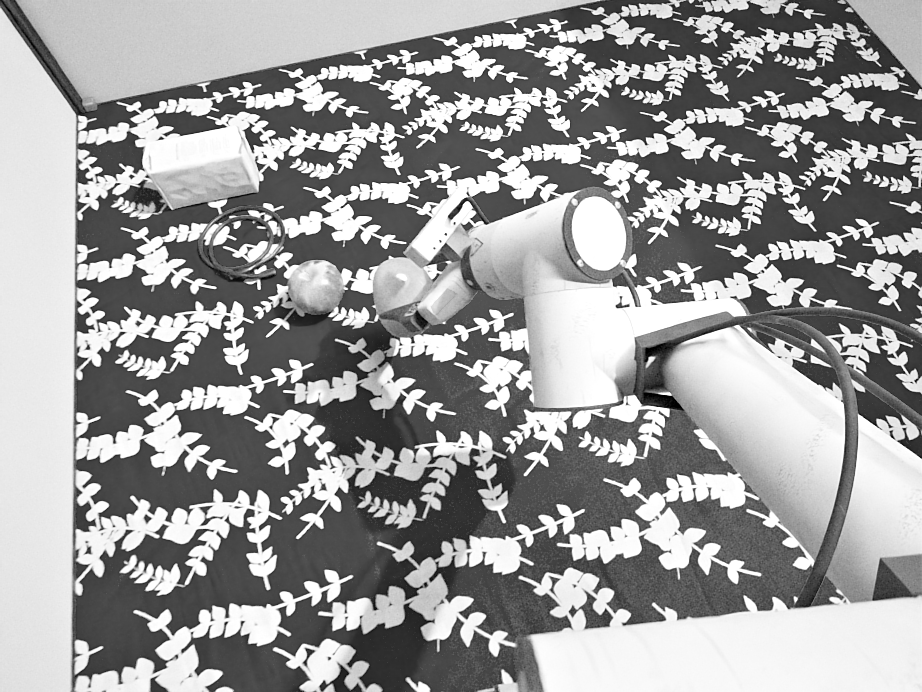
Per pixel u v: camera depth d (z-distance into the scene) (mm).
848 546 303
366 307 987
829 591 782
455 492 851
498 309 978
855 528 302
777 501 363
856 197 1058
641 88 1189
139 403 923
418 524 833
